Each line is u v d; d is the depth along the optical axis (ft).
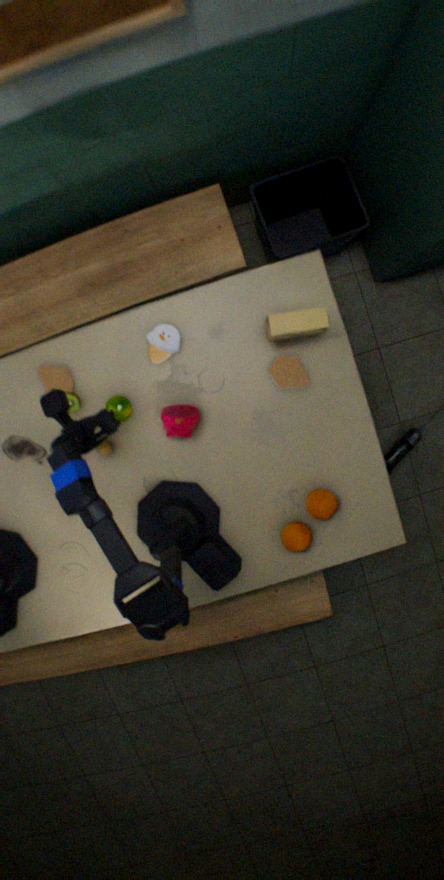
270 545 4.169
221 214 4.780
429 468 6.507
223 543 4.142
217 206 4.771
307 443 4.060
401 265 5.064
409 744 7.029
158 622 2.742
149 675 6.962
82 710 7.070
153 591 2.710
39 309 4.928
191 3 2.414
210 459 4.092
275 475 4.097
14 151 3.285
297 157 5.111
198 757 7.125
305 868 7.373
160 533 3.815
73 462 2.873
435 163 3.529
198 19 2.555
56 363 4.025
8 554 4.094
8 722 7.141
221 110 3.679
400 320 6.285
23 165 3.519
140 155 4.027
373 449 4.054
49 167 3.696
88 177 4.108
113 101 3.108
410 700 6.932
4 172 3.514
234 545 4.176
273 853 7.344
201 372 4.010
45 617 4.302
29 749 7.194
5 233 4.624
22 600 4.288
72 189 4.228
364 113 4.414
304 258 3.883
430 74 3.090
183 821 7.296
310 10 2.734
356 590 6.732
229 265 4.840
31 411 4.078
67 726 7.116
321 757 7.082
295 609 5.251
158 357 3.971
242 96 3.552
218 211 4.777
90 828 7.365
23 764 7.236
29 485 4.155
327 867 7.363
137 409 4.056
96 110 3.147
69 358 4.018
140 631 2.732
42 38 2.275
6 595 4.210
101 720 7.083
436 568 6.672
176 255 4.838
